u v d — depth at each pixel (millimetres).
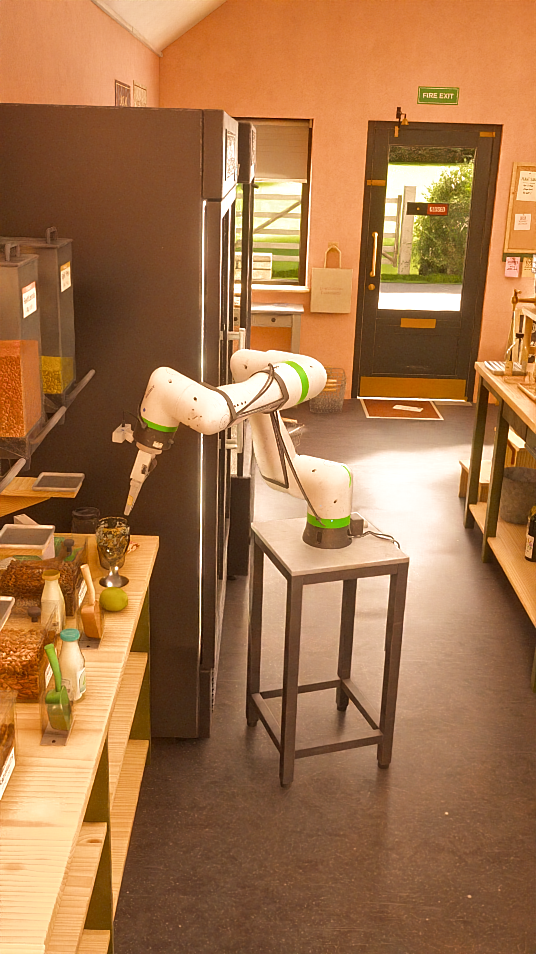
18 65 3028
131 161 2525
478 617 4103
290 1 6670
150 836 2747
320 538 2881
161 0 5262
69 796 1687
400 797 2945
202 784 2977
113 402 2748
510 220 7133
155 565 2921
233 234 3746
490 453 6356
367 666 3686
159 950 2359
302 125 7063
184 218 2573
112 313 2661
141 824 2794
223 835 2759
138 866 2631
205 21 6718
